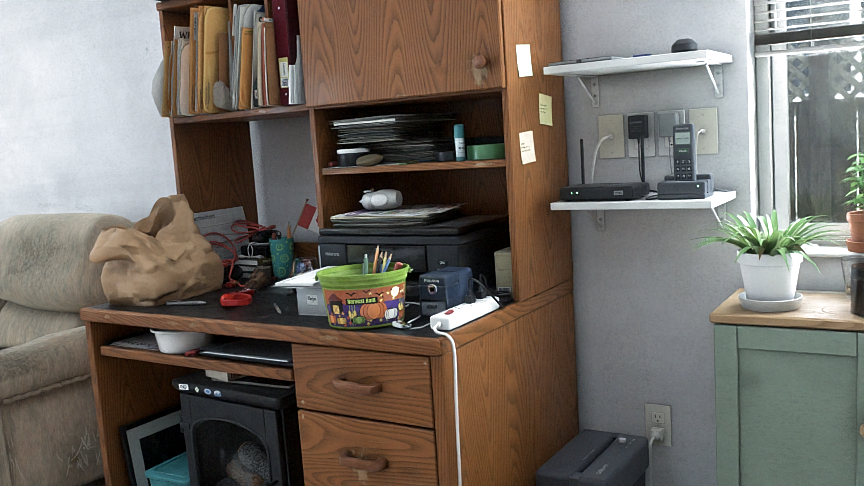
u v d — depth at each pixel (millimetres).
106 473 2396
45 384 2716
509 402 1969
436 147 2238
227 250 2730
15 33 3538
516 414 2001
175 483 2313
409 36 2045
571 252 2272
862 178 1888
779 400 1753
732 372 1790
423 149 2255
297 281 1961
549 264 2150
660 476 2251
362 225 2197
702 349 2141
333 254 2215
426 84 2039
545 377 2141
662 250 2161
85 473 2875
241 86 2345
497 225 2189
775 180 2079
